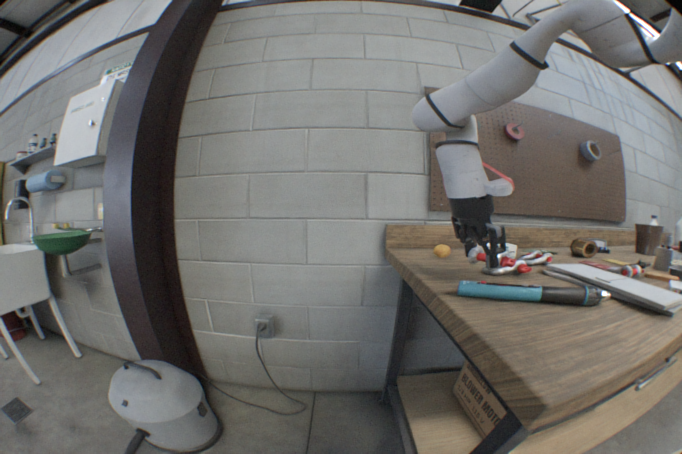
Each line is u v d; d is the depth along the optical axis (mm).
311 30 777
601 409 387
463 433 526
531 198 854
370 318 962
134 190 739
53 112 821
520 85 214
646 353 110
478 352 234
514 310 300
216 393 936
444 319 346
